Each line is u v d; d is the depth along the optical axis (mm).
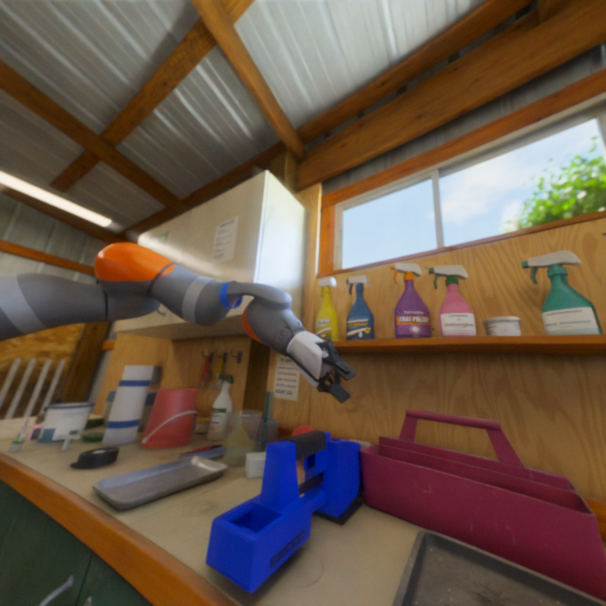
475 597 385
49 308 609
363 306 923
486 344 621
